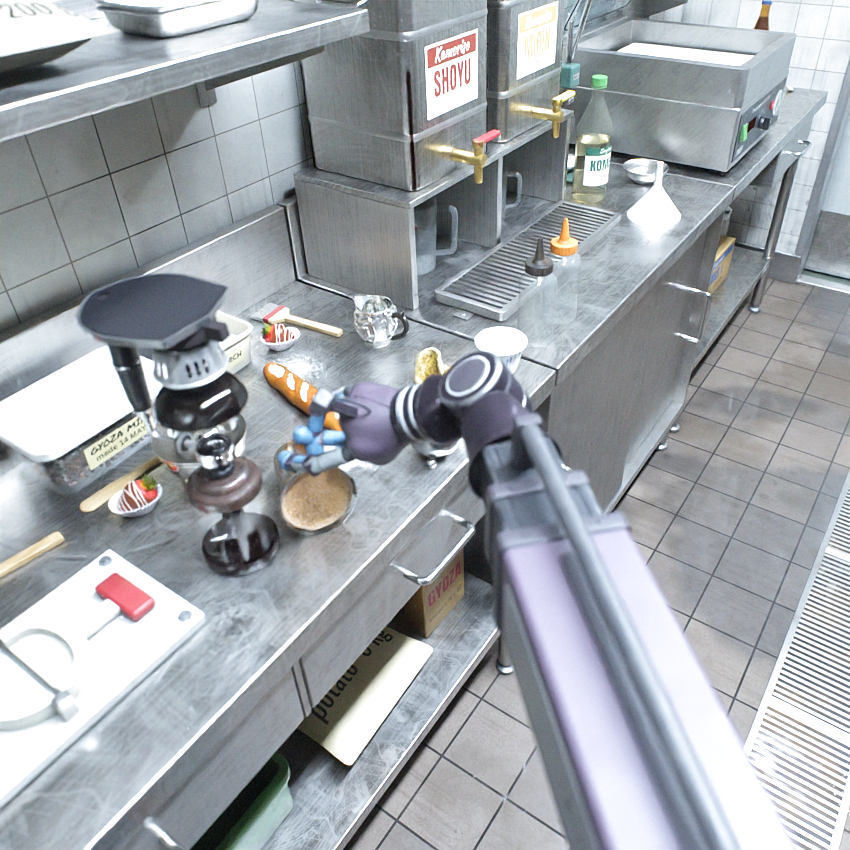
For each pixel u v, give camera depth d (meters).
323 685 0.916
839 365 2.563
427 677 1.396
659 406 2.054
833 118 2.640
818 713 1.563
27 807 0.668
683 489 2.101
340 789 1.235
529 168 1.722
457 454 1.034
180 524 0.940
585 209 1.648
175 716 0.734
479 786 1.460
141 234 1.169
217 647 0.796
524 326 1.297
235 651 0.791
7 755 0.690
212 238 1.260
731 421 2.336
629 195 1.749
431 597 1.409
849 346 2.655
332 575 0.870
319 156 1.332
